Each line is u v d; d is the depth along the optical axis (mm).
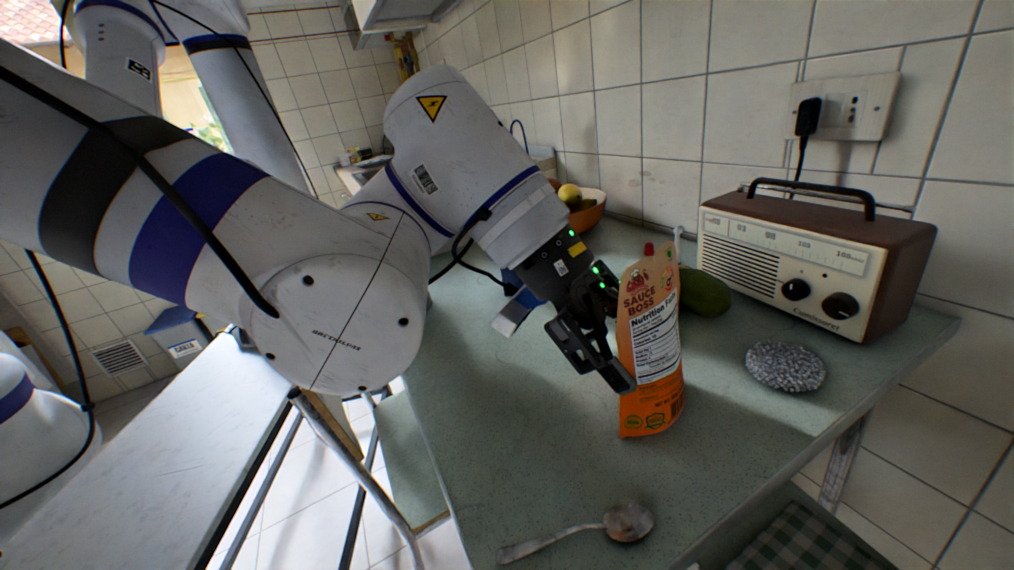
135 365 1981
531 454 388
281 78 1876
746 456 347
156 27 750
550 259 344
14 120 167
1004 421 458
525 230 334
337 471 1304
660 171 797
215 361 981
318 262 201
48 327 1779
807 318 480
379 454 1339
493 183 329
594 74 872
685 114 699
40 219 174
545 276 349
